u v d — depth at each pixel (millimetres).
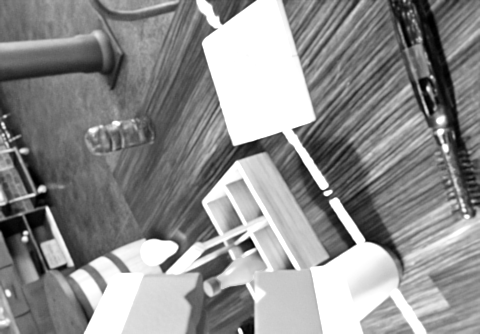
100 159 3915
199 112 888
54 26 3918
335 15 580
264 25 663
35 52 2798
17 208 5881
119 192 3774
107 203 4077
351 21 564
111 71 3179
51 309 2613
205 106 866
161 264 1237
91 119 3826
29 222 5592
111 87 3271
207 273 1042
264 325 59
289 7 636
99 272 2409
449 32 474
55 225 5404
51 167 5237
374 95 566
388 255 591
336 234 683
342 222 667
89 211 4558
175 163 1020
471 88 472
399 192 576
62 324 2475
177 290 67
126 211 3766
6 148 6248
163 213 1140
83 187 4500
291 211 717
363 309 539
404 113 540
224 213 838
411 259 589
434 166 528
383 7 525
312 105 652
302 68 648
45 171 5502
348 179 636
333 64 603
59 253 5413
